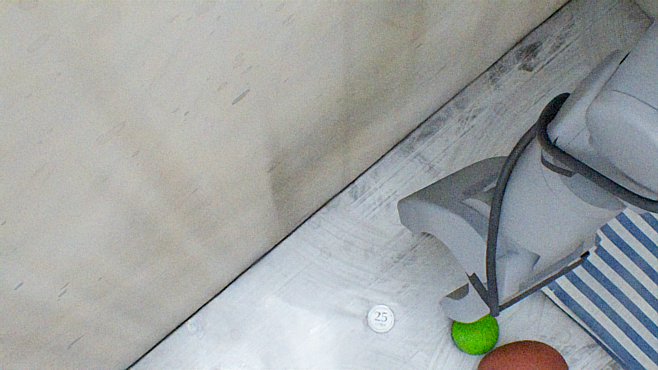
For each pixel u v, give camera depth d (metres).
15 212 0.436
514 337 0.958
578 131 0.569
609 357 0.954
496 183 0.663
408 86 0.811
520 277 0.692
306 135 0.703
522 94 1.002
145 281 0.718
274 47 0.504
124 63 0.393
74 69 0.365
